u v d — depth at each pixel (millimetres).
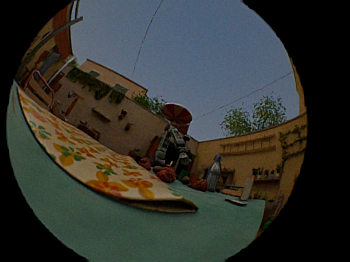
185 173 712
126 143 2910
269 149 1038
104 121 2791
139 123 3220
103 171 124
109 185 86
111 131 2813
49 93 1949
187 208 110
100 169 125
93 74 5943
